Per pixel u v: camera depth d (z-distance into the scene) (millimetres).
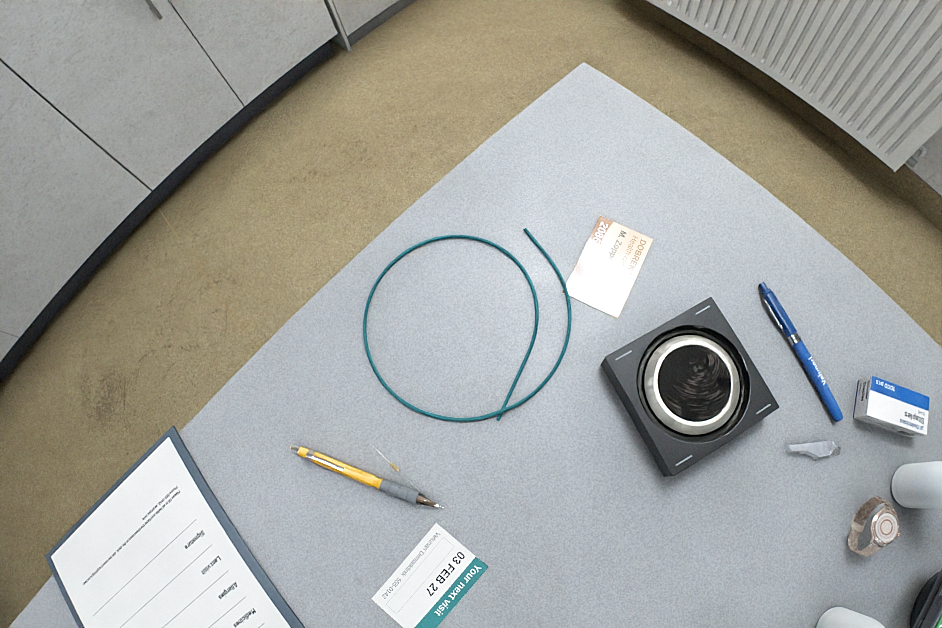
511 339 422
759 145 1286
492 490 387
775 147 1280
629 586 353
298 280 1296
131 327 1315
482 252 449
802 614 327
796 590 334
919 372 372
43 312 1320
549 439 394
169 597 376
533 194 462
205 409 431
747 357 367
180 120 1248
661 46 1428
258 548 388
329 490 398
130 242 1411
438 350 425
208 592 376
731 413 360
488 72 1450
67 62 890
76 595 382
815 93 1123
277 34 1287
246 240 1355
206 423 426
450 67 1472
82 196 1152
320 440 412
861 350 385
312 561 381
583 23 1485
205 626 367
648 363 379
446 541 377
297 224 1350
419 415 410
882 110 993
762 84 1337
